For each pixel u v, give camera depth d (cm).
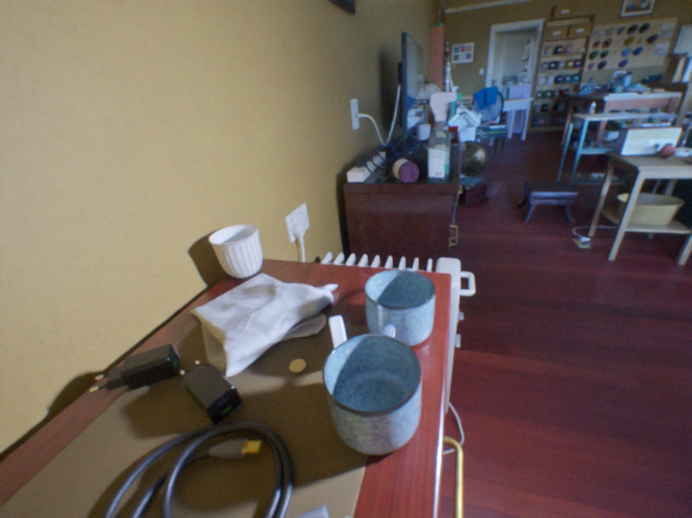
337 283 51.4
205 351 39.3
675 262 182.2
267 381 34.3
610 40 579.6
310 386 33.2
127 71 39.9
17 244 30.6
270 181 73.4
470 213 278.5
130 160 41.2
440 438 27.3
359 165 109.8
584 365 123.3
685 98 350.7
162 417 31.2
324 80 98.4
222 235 54.5
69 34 33.5
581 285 170.3
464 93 710.6
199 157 52.4
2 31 28.3
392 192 103.5
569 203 238.6
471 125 327.8
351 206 110.5
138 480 25.9
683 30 557.1
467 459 96.1
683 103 353.4
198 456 26.5
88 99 35.8
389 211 107.3
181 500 24.3
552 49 624.8
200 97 51.7
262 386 33.7
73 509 24.2
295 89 81.5
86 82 35.5
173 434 29.4
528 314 153.1
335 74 106.6
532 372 122.6
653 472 87.9
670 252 192.6
